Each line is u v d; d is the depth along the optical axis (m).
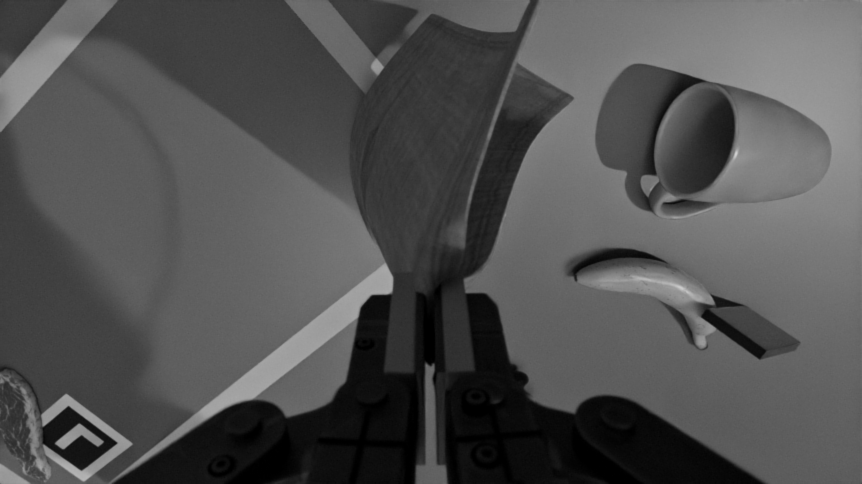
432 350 0.120
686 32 0.428
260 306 0.511
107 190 0.463
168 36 0.418
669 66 0.438
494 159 0.199
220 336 0.522
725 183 0.383
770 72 0.442
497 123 0.236
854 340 0.548
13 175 0.455
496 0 0.415
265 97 0.438
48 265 0.488
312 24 0.417
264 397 0.552
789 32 0.430
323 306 0.513
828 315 0.535
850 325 0.541
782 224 0.495
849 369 0.562
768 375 0.561
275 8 0.412
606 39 0.429
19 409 0.538
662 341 0.540
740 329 0.452
